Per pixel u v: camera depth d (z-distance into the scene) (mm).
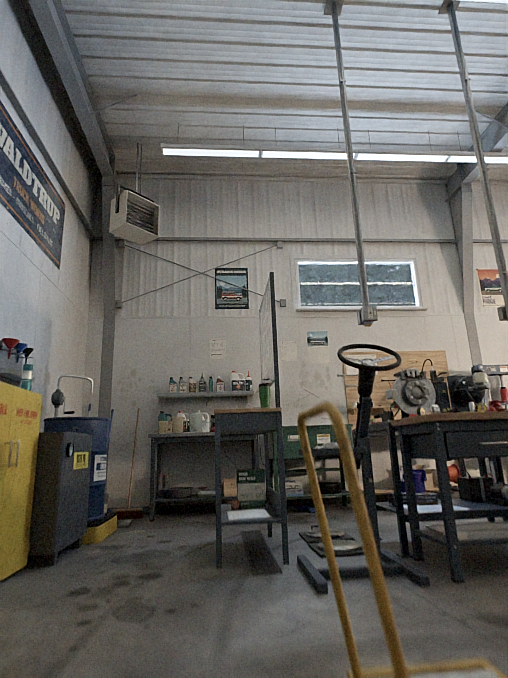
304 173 6353
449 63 4600
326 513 4603
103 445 3934
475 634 1592
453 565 2195
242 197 6295
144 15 3976
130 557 2974
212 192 6273
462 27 4205
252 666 1419
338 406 5608
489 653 1446
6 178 3473
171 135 5494
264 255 6083
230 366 5625
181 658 1492
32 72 4013
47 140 4354
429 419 2362
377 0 3920
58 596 2202
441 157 5433
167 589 2249
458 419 2364
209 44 4263
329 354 5779
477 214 6554
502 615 1755
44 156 4228
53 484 2886
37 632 1760
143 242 5438
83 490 3395
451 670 1166
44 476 2894
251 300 5891
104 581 2433
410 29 4206
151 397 5437
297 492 4787
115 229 5098
